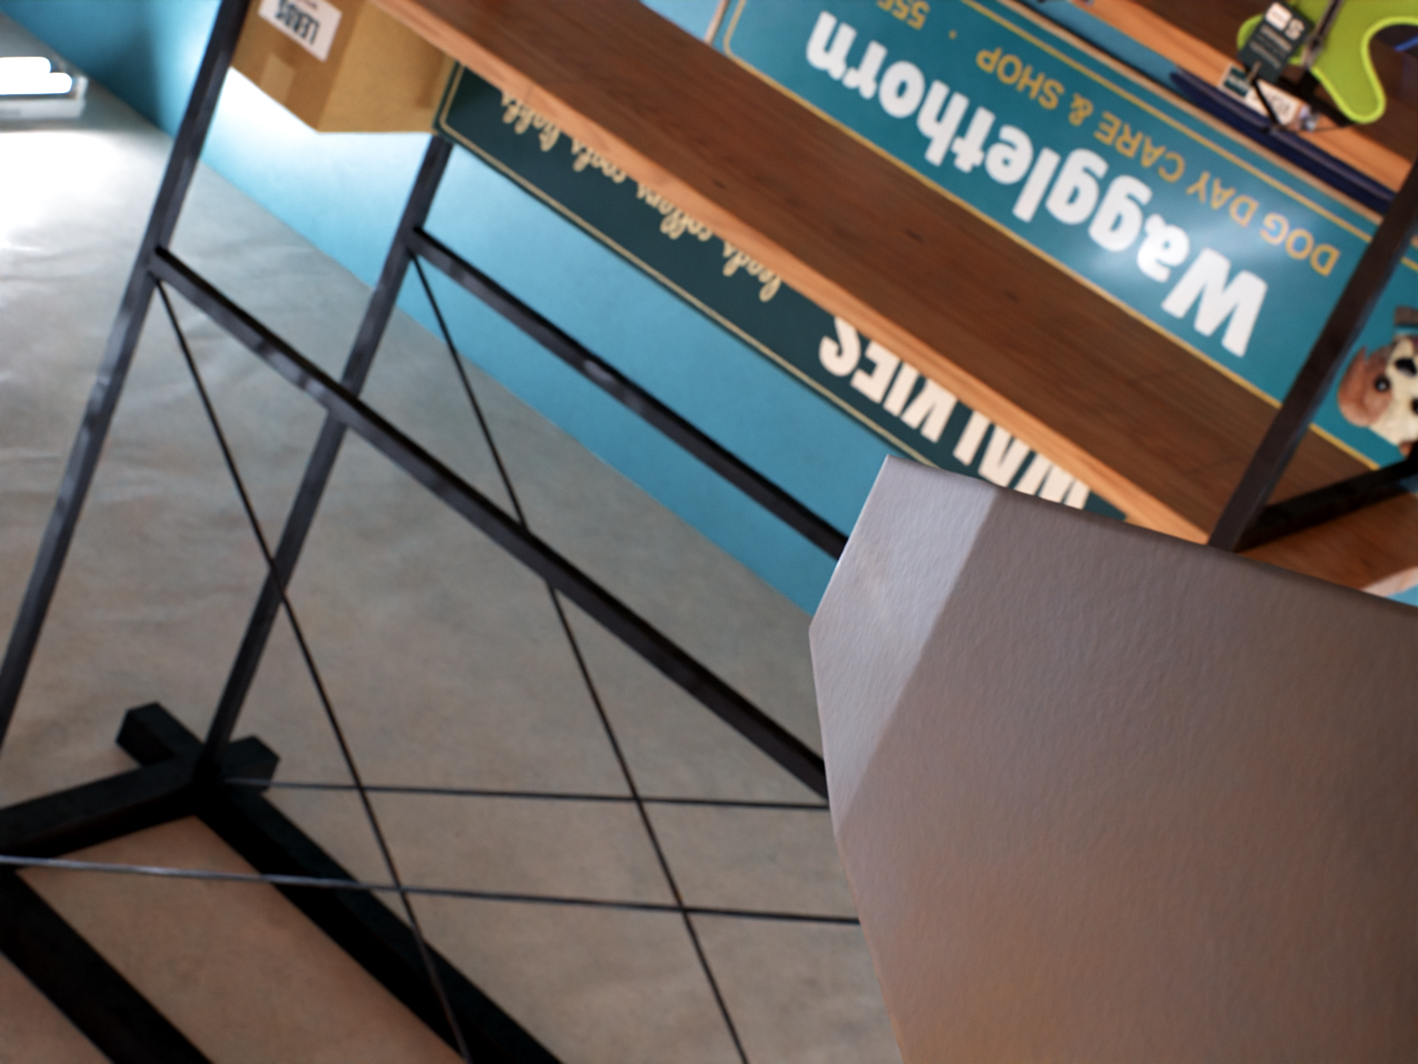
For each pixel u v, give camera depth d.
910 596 0.120
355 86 3.056
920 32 4.843
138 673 4.119
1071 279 2.927
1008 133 4.768
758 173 2.828
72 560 4.326
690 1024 3.885
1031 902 0.104
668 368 5.288
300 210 5.804
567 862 4.123
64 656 4.082
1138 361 2.774
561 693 4.556
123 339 3.182
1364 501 2.633
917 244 2.827
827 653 0.129
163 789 3.779
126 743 3.928
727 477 3.252
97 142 5.823
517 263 5.474
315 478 3.654
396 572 4.698
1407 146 2.319
